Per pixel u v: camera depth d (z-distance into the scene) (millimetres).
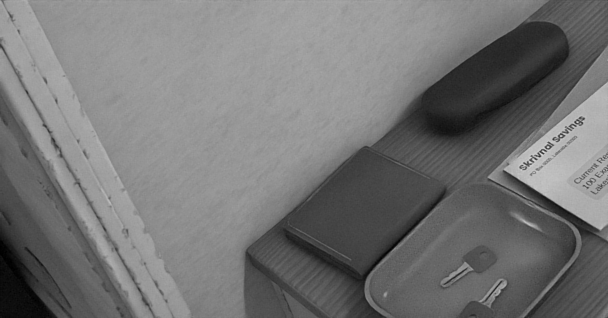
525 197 883
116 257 799
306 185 938
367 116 953
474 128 955
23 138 722
